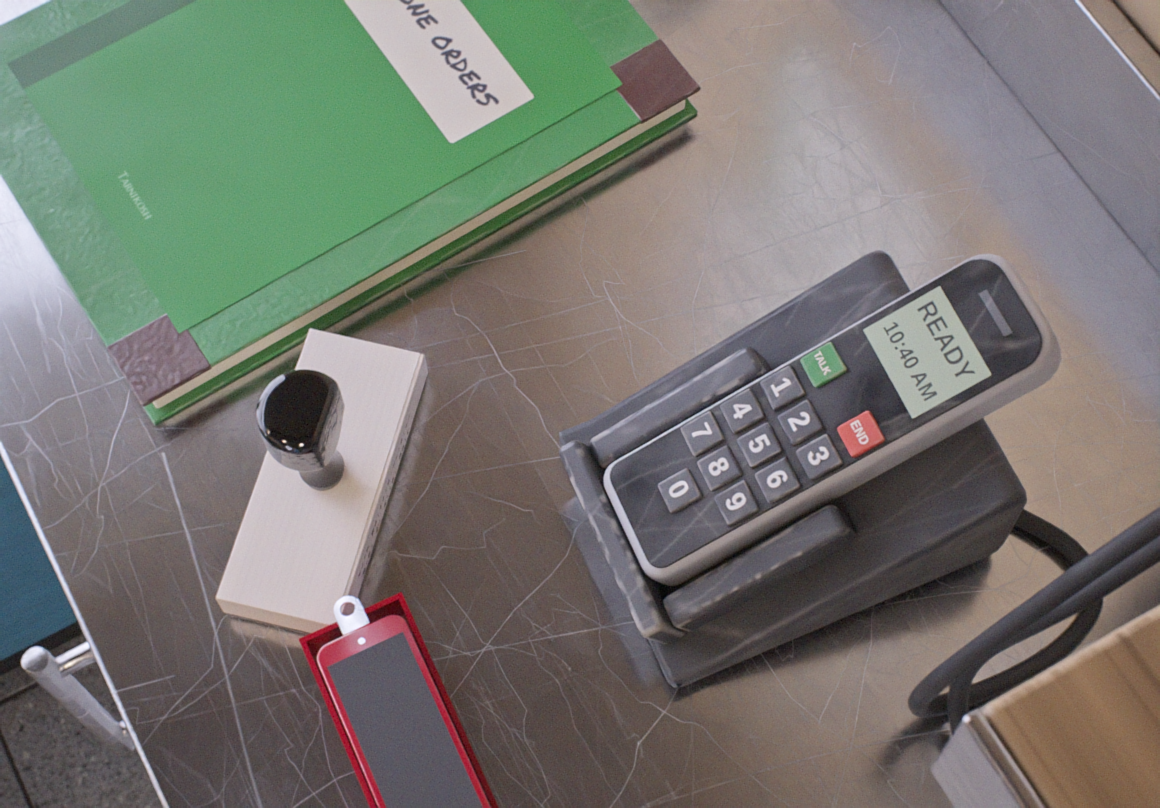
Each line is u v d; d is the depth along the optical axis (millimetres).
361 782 623
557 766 647
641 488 645
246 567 660
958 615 668
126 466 701
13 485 1278
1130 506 684
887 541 633
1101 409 701
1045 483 689
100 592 680
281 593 656
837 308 662
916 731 650
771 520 630
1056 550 677
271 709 659
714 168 752
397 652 626
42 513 694
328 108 745
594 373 713
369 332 723
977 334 614
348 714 616
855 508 641
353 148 736
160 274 714
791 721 652
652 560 637
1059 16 702
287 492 673
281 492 673
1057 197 742
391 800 599
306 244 718
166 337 702
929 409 614
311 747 652
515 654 665
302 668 665
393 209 724
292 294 709
